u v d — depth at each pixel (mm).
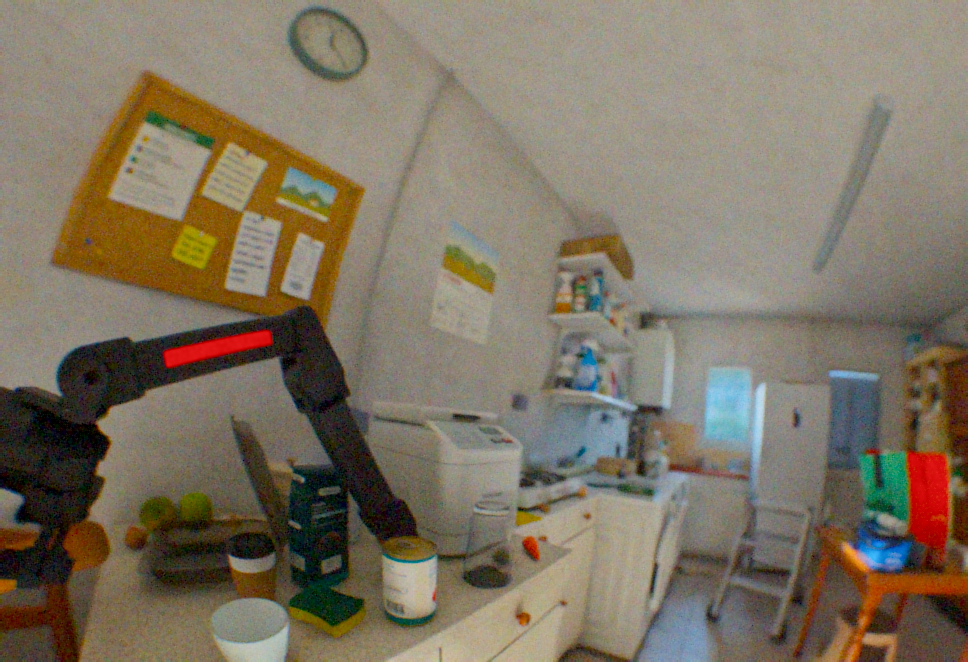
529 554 693
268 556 298
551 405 1853
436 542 597
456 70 891
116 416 310
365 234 795
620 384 2282
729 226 1795
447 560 603
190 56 254
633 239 2166
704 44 689
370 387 880
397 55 691
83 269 225
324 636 295
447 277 1101
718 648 1415
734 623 1654
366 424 827
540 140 1314
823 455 2272
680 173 1425
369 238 809
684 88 906
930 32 335
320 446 747
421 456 629
